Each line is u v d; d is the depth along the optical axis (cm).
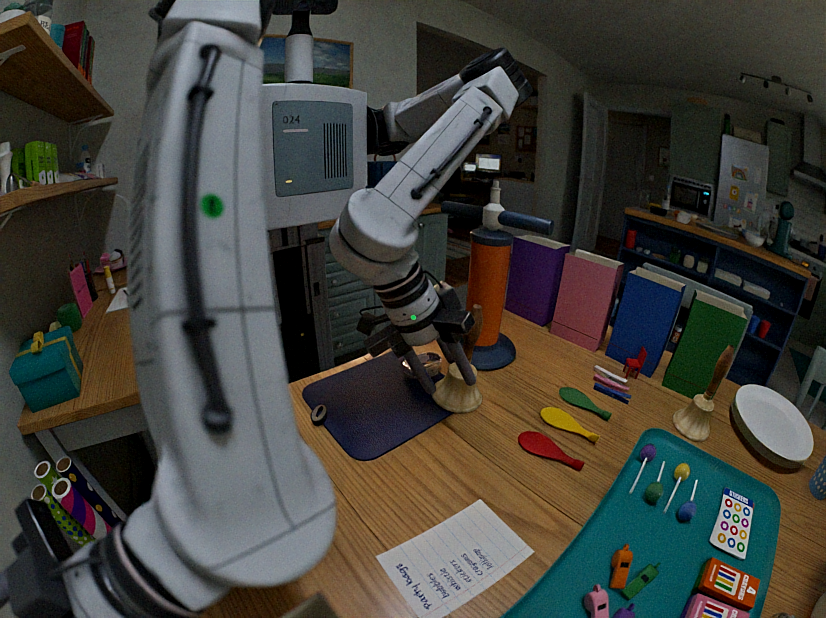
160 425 11.1
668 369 47.2
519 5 178.0
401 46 176.2
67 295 78.2
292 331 95.8
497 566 25.0
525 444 40.5
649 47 179.8
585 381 52.5
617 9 139.5
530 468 36.9
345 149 67.8
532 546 26.6
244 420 11.9
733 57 117.6
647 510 26.6
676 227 153.2
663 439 36.1
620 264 58.0
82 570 6.4
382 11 158.8
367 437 42.9
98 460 65.6
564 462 37.0
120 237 123.7
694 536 20.5
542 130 300.2
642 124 387.7
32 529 6.9
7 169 30.8
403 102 68.2
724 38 101.9
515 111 462.7
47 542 7.0
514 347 62.1
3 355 33.8
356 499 33.9
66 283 78.8
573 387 51.4
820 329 130.4
